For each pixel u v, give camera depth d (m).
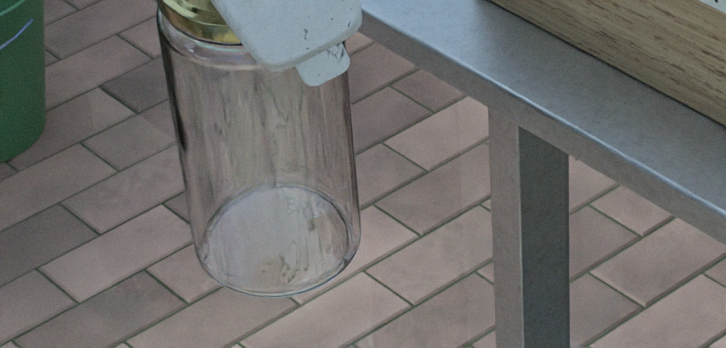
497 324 1.205
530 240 1.154
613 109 0.754
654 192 0.725
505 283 1.179
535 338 1.199
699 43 0.731
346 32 0.653
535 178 1.132
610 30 0.767
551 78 0.773
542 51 0.788
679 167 0.723
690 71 0.741
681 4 0.729
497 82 0.773
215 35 0.726
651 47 0.753
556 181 1.146
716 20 0.719
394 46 0.816
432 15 0.814
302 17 0.644
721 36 0.720
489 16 0.811
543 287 1.182
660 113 0.750
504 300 1.188
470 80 0.784
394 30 0.811
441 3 0.821
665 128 0.742
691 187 0.713
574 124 0.748
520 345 1.195
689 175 0.719
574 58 0.783
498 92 0.773
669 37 0.742
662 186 0.719
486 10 0.815
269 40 0.645
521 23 0.805
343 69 0.726
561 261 1.182
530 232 1.151
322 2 0.643
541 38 0.796
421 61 0.805
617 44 0.767
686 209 0.714
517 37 0.797
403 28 0.808
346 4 0.646
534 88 0.768
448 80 0.796
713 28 0.722
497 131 1.119
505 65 0.782
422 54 0.802
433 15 0.814
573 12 0.780
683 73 0.745
